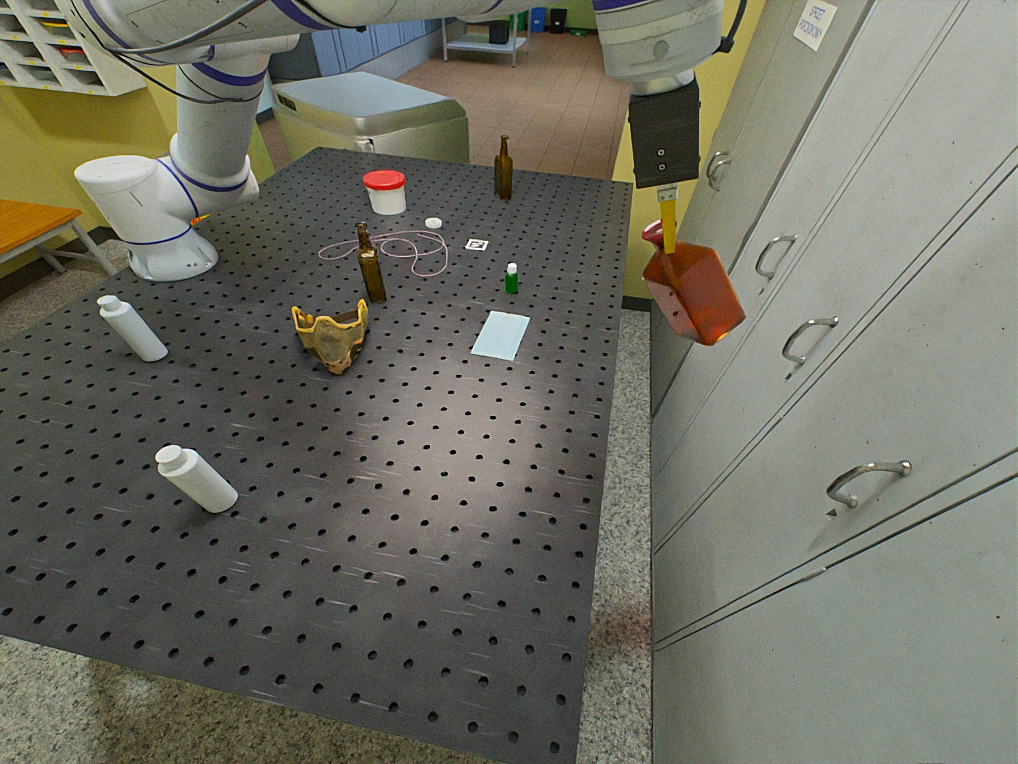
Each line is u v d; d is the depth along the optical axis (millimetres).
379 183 1406
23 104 2247
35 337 1007
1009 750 363
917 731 444
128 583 651
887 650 498
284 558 685
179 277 1174
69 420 850
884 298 616
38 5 1779
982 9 545
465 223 1468
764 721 695
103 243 2837
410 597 653
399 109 1988
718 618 918
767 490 825
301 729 1190
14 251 2059
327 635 615
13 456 791
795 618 669
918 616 468
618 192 1690
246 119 885
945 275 521
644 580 1499
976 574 417
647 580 1499
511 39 7197
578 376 989
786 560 722
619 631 1387
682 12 334
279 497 756
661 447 1636
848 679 545
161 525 714
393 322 1095
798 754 605
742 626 817
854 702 529
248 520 726
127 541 694
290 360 988
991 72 513
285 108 2163
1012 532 393
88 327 1037
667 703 1097
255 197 1236
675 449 1456
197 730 1180
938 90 592
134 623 616
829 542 628
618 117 5186
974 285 480
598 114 5238
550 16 8836
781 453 802
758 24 1481
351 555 693
